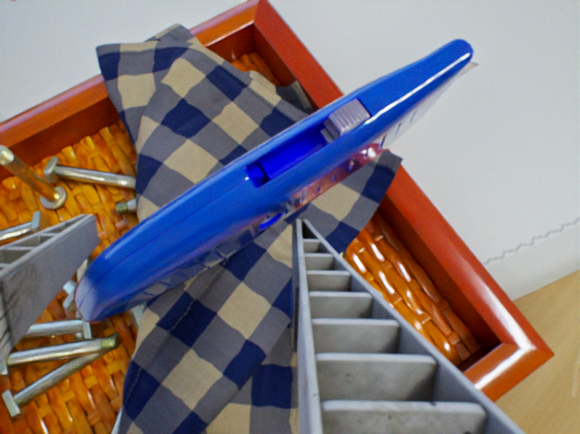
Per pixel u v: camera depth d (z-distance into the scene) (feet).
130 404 0.735
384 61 1.125
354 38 1.147
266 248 0.815
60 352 0.796
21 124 0.903
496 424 0.216
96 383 0.828
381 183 0.857
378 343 0.304
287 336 0.794
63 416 0.810
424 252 0.855
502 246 0.970
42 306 0.416
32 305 0.400
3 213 0.938
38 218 0.885
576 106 1.086
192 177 0.784
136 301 0.491
